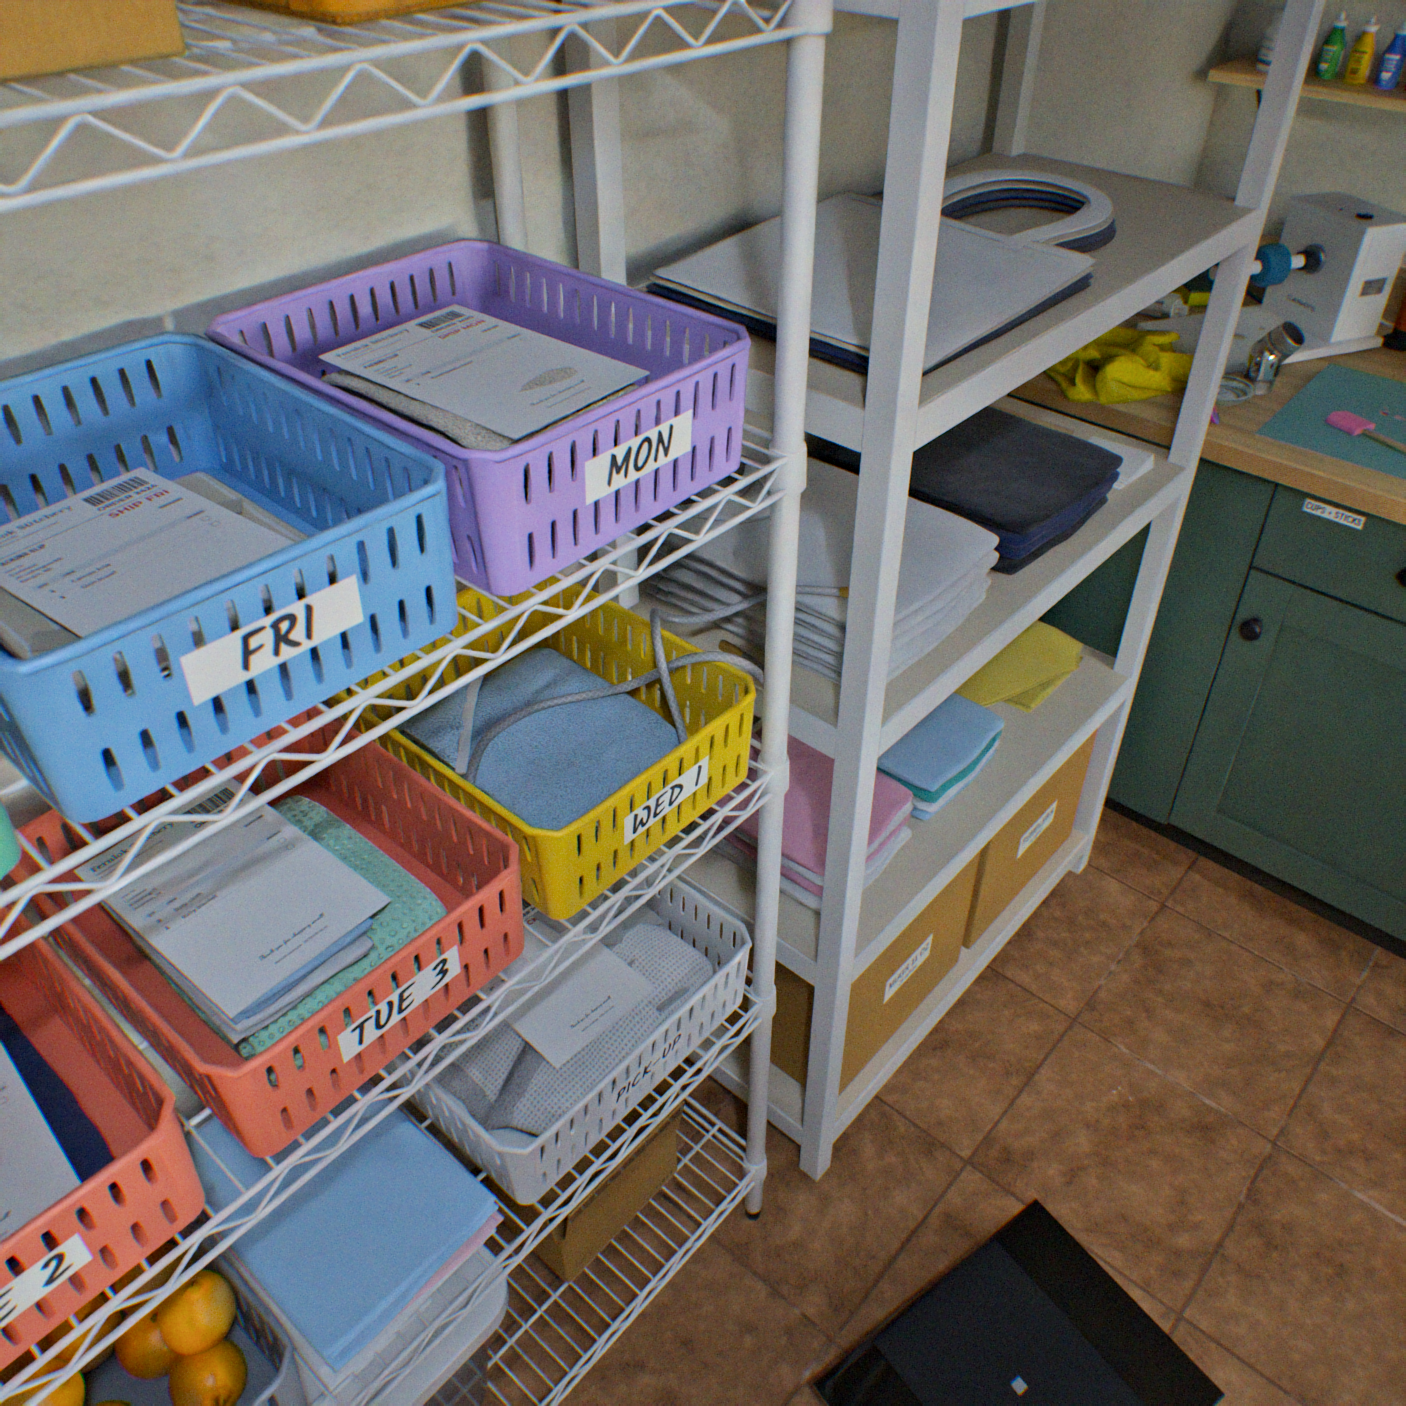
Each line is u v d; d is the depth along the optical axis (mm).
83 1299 768
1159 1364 1449
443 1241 1144
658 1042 1257
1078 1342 1466
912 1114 1847
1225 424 1821
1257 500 1819
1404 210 2166
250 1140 838
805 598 1284
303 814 1050
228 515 807
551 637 1309
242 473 914
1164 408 1863
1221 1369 1562
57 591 734
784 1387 1539
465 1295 1136
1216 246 1445
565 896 1009
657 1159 1551
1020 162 1668
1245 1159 1795
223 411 892
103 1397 1057
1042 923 2150
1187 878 2239
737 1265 1661
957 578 1330
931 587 1310
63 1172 815
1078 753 1993
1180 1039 1960
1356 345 2023
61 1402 951
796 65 805
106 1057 866
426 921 960
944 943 1848
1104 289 1281
